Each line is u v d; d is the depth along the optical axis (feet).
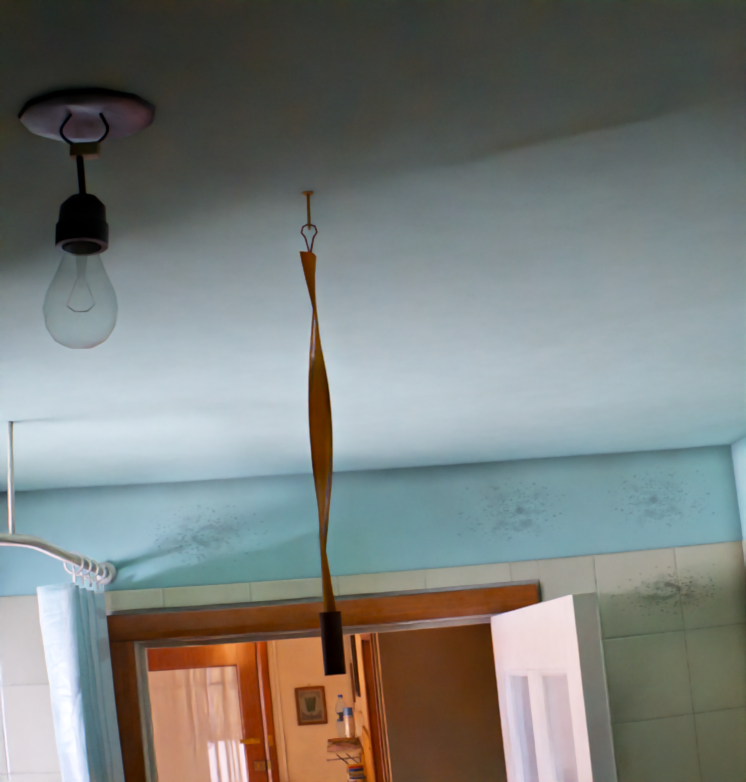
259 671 23.527
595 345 5.900
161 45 2.580
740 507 9.491
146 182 3.316
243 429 6.905
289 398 6.259
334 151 3.310
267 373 5.683
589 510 9.217
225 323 4.792
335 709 23.788
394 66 2.866
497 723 10.844
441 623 8.885
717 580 9.333
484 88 3.051
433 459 8.703
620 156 3.608
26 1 2.278
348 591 8.605
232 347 5.157
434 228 4.030
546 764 7.181
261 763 23.088
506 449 8.625
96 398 5.743
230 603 8.366
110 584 8.180
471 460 8.937
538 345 5.772
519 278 4.695
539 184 3.756
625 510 9.289
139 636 8.121
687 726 9.013
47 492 8.197
